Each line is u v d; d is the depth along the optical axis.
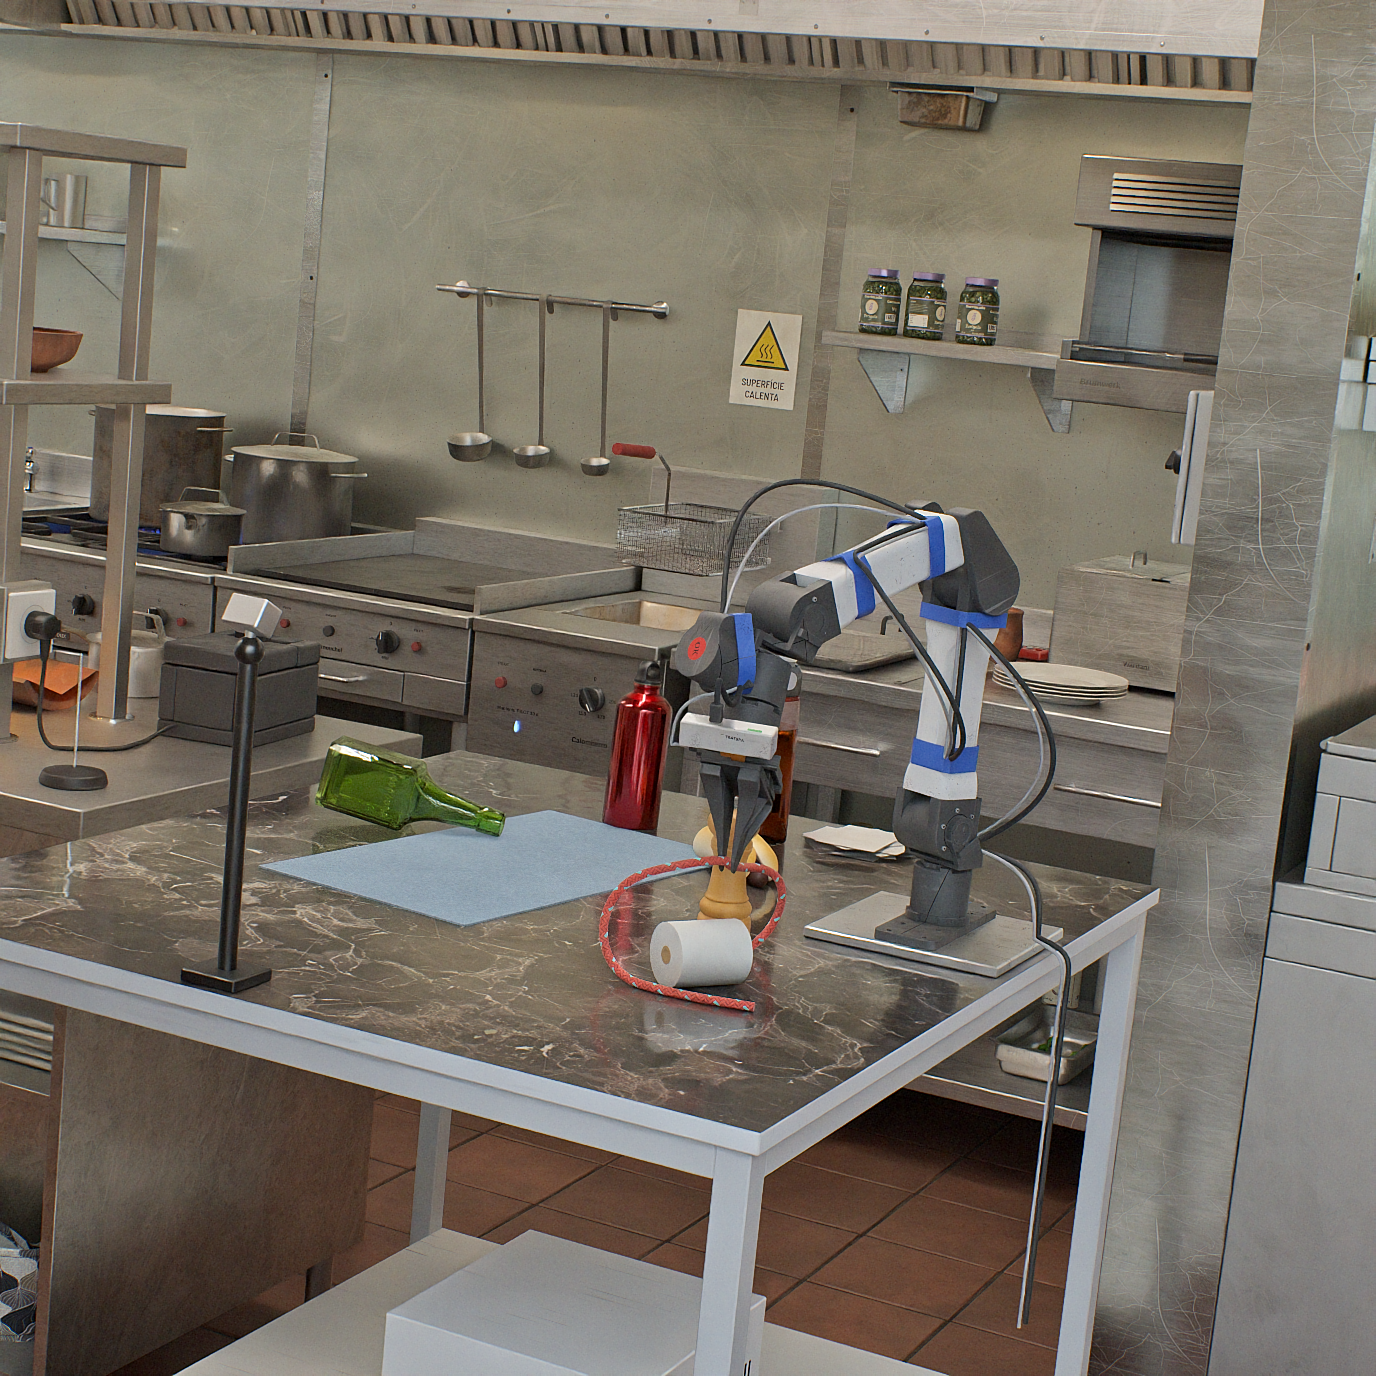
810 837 3.132
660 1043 2.281
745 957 2.463
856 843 3.115
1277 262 3.151
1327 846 3.221
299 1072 3.539
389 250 5.834
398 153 5.799
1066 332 5.145
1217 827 3.255
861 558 2.551
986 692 4.566
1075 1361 3.165
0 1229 3.321
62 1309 3.139
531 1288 2.656
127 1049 3.175
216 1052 3.350
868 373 5.169
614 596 5.387
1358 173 3.097
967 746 2.694
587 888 2.811
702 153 5.462
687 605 5.357
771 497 5.368
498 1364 2.506
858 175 5.310
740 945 2.461
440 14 4.623
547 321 5.671
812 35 4.316
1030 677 4.601
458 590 5.237
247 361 6.040
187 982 2.326
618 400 5.612
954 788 2.680
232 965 2.335
